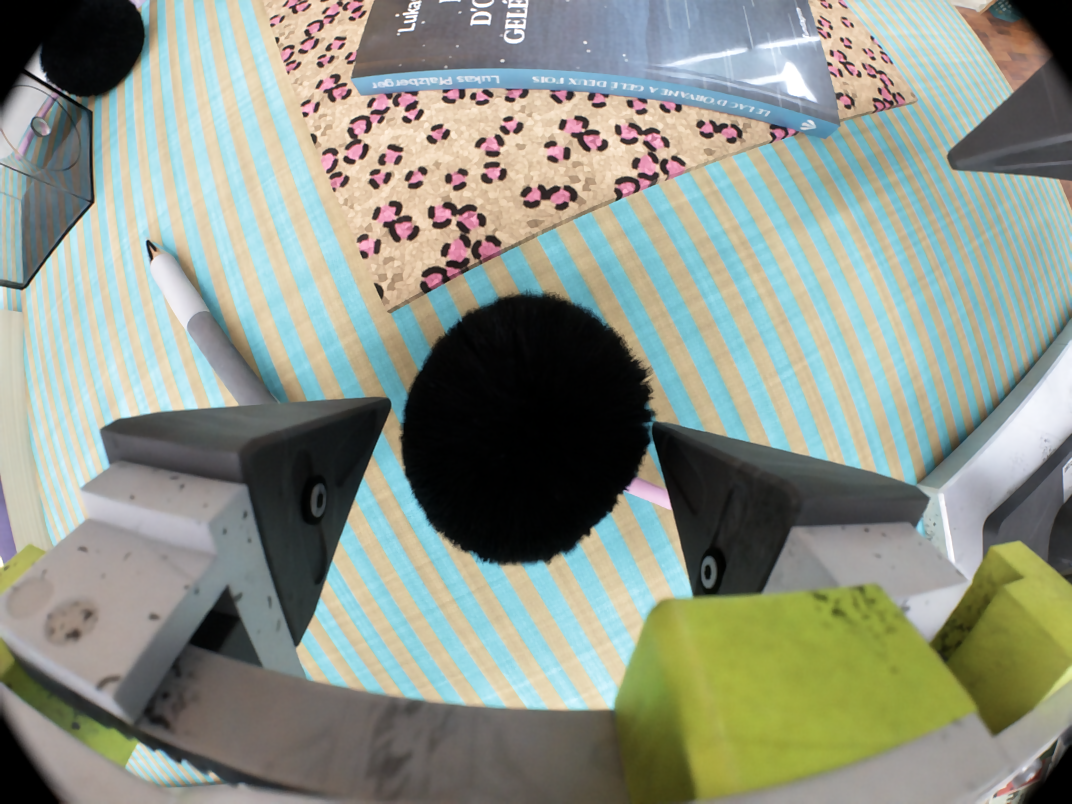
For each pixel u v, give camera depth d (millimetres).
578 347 87
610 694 138
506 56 115
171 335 132
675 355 135
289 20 124
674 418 135
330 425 66
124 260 130
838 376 136
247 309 132
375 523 135
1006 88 132
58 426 132
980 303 136
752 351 135
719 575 62
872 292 135
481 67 115
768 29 115
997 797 793
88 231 129
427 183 128
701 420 136
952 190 134
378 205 128
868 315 135
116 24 95
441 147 127
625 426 90
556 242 133
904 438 137
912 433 137
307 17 124
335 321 133
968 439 134
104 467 133
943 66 132
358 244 128
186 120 129
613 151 128
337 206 132
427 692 137
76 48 85
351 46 125
